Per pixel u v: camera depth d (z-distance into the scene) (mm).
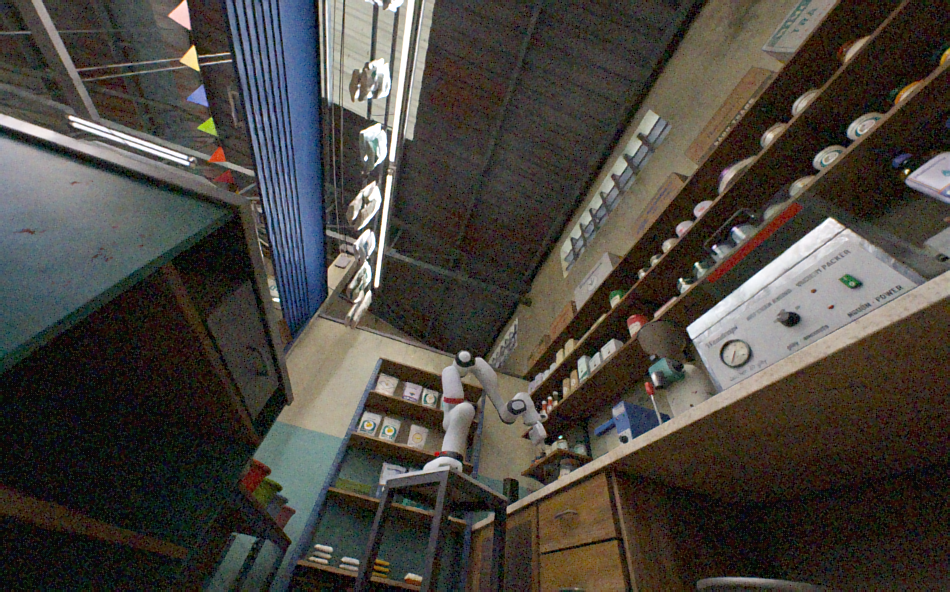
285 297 2440
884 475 803
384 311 6397
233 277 623
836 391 614
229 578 1717
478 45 3166
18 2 1772
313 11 1622
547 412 2191
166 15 4808
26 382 818
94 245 388
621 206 2655
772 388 635
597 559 940
